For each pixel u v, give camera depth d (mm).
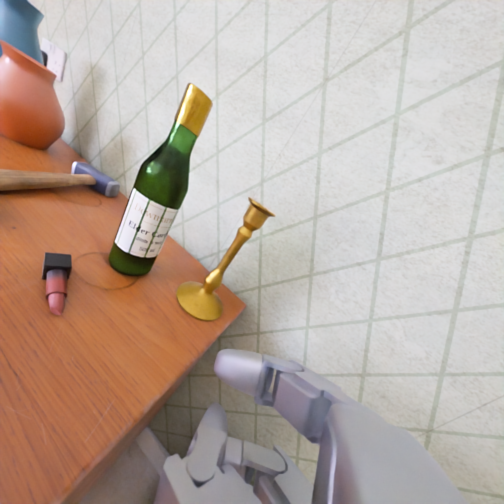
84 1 510
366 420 71
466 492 310
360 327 341
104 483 592
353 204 319
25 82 374
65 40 565
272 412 447
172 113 443
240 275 430
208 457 72
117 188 460
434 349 301
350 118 303
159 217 241
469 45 240
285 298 393
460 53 245
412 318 307
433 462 58
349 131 307
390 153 289
